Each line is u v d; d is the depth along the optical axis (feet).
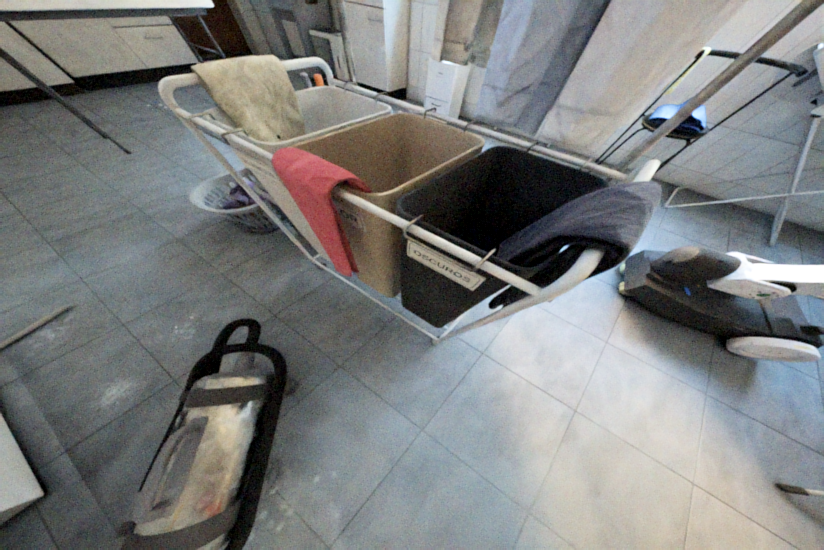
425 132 1.514
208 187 3.471
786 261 4.349
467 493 2.147
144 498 1.310
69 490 1.986
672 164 5.459
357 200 0.882
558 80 1.268
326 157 1.307
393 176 1.896
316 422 2.388
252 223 3.545
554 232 0.710
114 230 3.689
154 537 1.354
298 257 3.622
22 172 4.356
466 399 2.608
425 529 1.994
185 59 7.305
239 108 1.342
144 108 6.208
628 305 3.514
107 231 3.667
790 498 2.287
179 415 1.768
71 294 3.017
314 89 1.607
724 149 4.812
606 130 1.319
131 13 3.723
